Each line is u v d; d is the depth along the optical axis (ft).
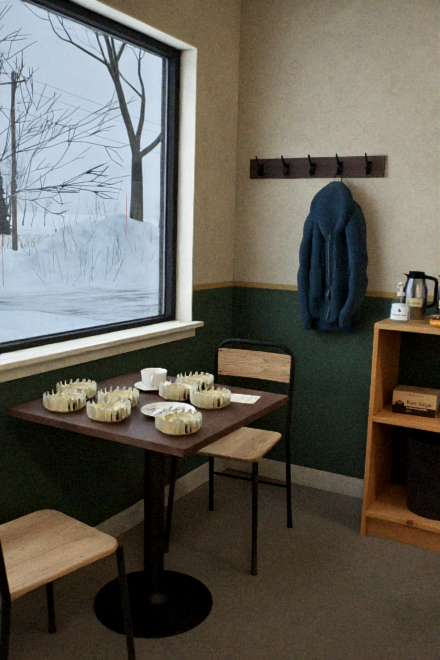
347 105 9.850
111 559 8.333
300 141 10.301
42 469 7.585
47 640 6.622
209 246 10.432
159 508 7.124
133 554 8.482
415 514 9.024
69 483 8.029
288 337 10.829
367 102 9.691
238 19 10.507
